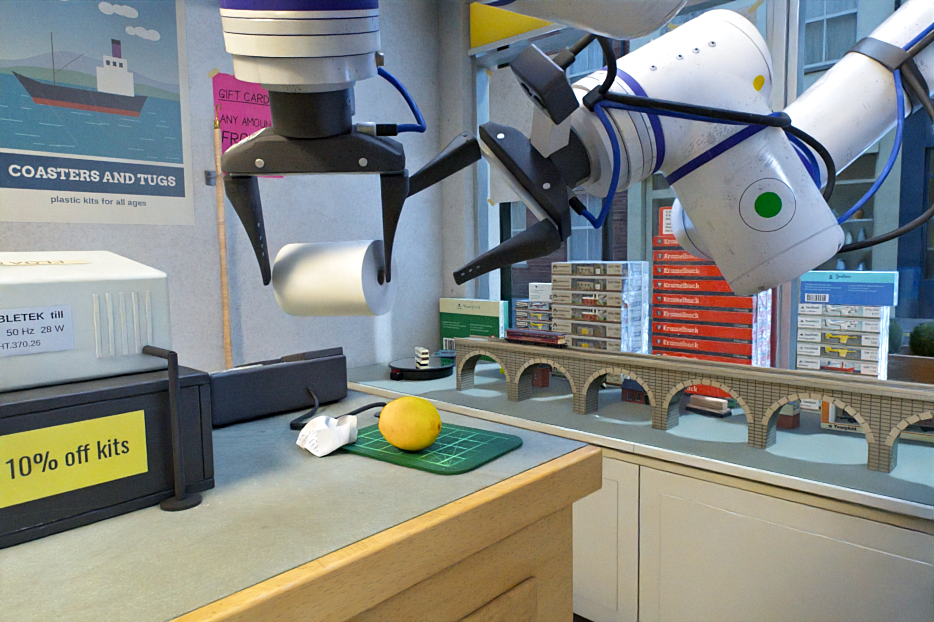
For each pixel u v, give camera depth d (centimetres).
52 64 193.0
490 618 58.8
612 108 50.8
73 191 198.7
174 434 52.0
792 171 52.3
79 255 61.1
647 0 37.9
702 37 52.8
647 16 39.2
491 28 288.6
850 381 149.0
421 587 53.4
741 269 54.5
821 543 138.4
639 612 170.7
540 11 36.9
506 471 59.2
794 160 52.9
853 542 134.4
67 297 50.8
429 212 307.2
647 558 167.8
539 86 45.5
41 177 192.4
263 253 48.7
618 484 172.0
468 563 57.4
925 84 61.4
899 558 128.7
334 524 48.4
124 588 39.7
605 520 175.4
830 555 137.3
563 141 51.8
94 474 49.1
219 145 225.1
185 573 41.4
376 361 288.3
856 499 131.7
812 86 65.7
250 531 47.4
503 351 214.7
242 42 39.3
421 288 305.9
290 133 43.3
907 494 129.3
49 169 193.8
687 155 53.8
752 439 160.9
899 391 138.2
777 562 145.0
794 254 51.9
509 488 55.3
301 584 40.5
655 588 166.9
